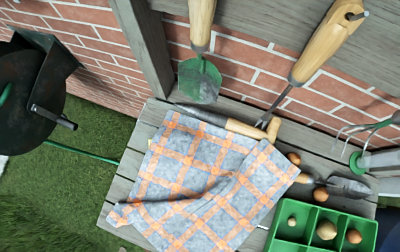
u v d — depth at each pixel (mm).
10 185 1302
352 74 243
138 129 529
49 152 1374
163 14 339
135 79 704
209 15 211
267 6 206
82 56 658
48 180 1318
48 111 652
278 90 444
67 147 991
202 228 456
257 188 479
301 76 233
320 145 514
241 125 494
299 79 238
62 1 374
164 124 523
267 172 468
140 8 256
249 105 578
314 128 551
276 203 477
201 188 485
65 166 1347
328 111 436
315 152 510
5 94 481
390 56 187
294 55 319
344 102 376
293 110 504
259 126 529
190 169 486
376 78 227
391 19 151
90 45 553
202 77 386
